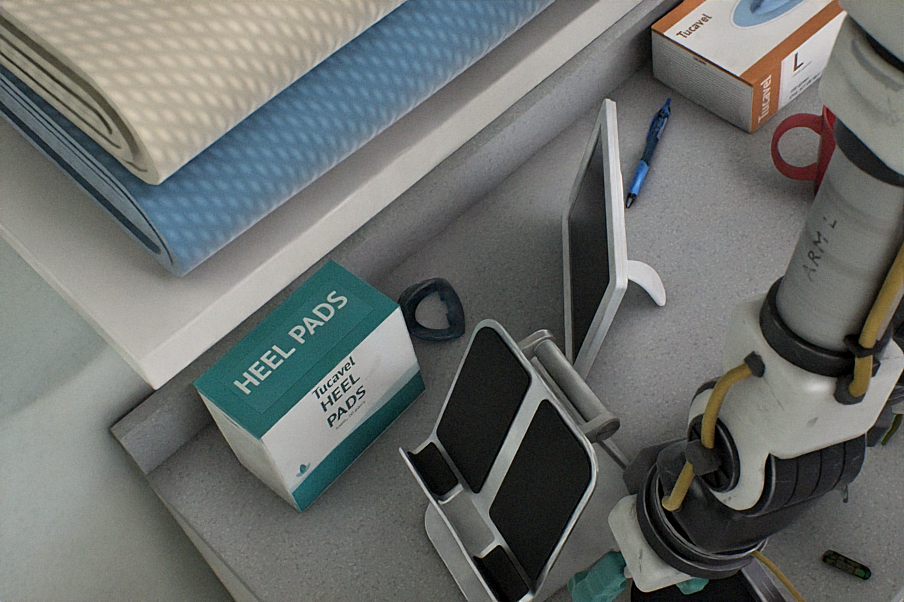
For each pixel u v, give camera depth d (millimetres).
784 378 499
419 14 550
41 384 931
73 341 930
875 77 406
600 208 970
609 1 633
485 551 878
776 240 1070
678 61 1162
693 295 1048
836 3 1141
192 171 516
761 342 510
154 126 465
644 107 1191
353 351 923
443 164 1104
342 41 517
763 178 1114
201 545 1069
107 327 548
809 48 1131
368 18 515
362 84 542
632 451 968
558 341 1042
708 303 1041
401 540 953
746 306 523
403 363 985
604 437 810
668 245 1085
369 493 983
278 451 913
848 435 530
